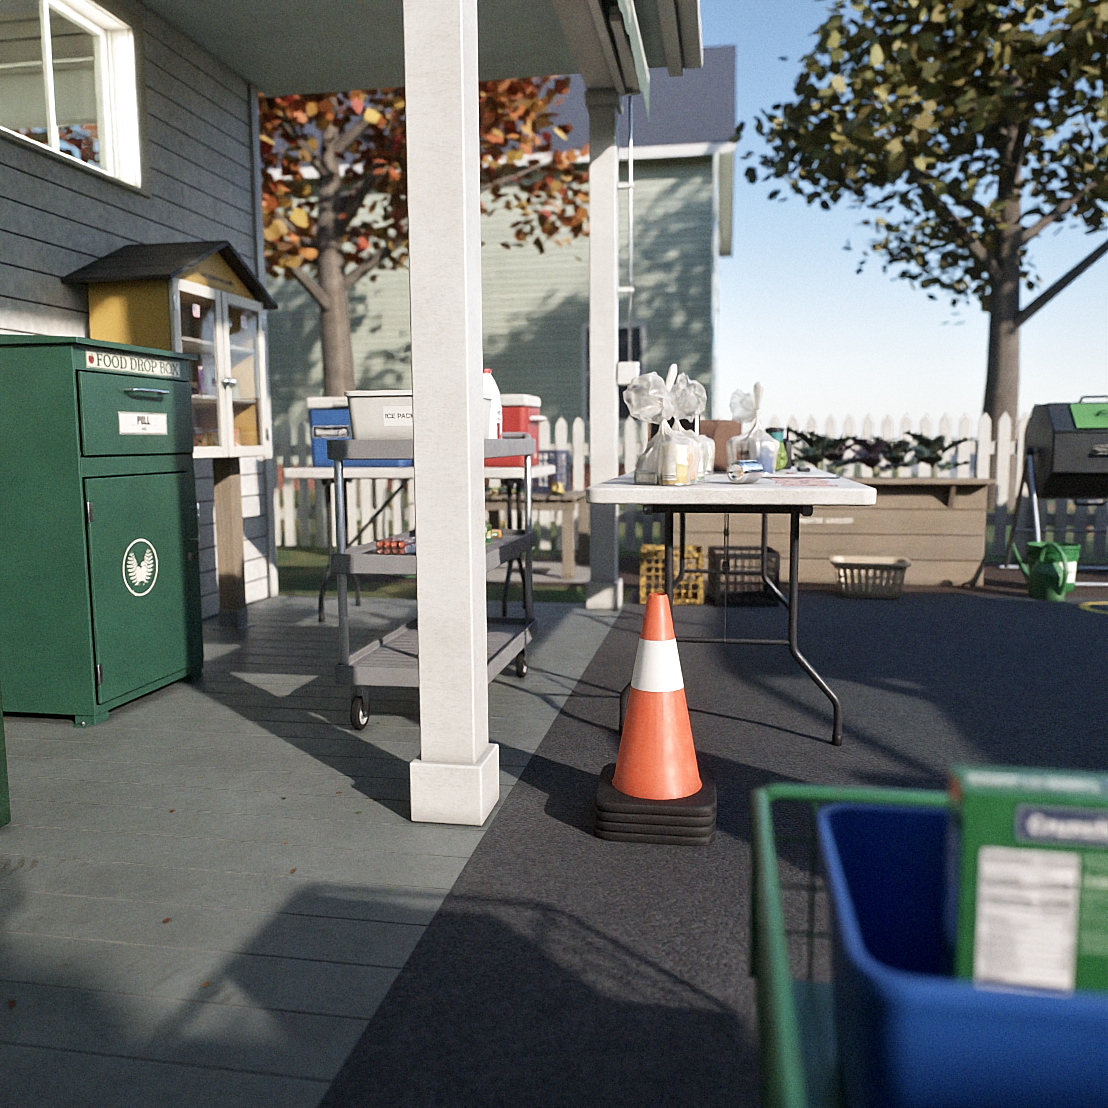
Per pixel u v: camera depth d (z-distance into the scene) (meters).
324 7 4.119
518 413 4.398
